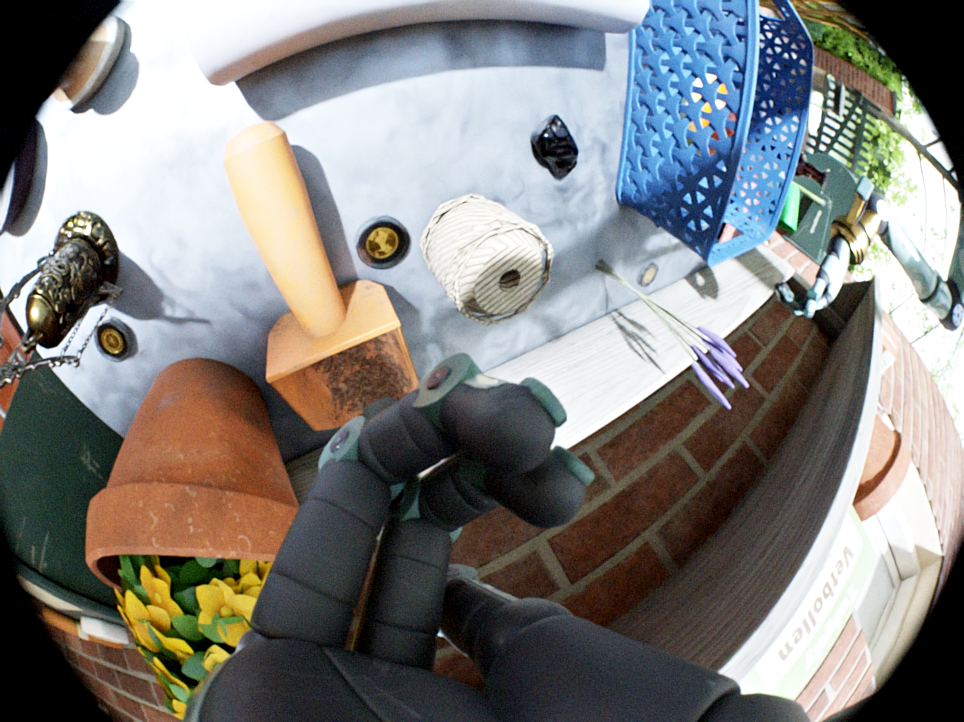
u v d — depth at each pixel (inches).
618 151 8.60
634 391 12.34
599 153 8.40
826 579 3.76
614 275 11.99
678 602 7.06
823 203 19.15
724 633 3.61
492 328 12.09
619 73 6.29
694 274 17.36
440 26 4.09
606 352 13.82
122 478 2.95
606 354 13.75
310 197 5.85
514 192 8.32
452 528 2.15
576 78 6.15
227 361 7.29
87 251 2.40
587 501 12.62
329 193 6.02
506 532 12.14
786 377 15.07
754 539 6.62
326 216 6.37
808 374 14.69
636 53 5.54
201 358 6.66
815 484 5.42
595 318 15.23
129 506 2.48
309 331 6.41
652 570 10.17
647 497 12.28
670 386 15.98
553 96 6.42
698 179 6.51
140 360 5.34
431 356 11.55
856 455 4.19
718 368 8.21
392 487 2.10
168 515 2.93
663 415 14.82
